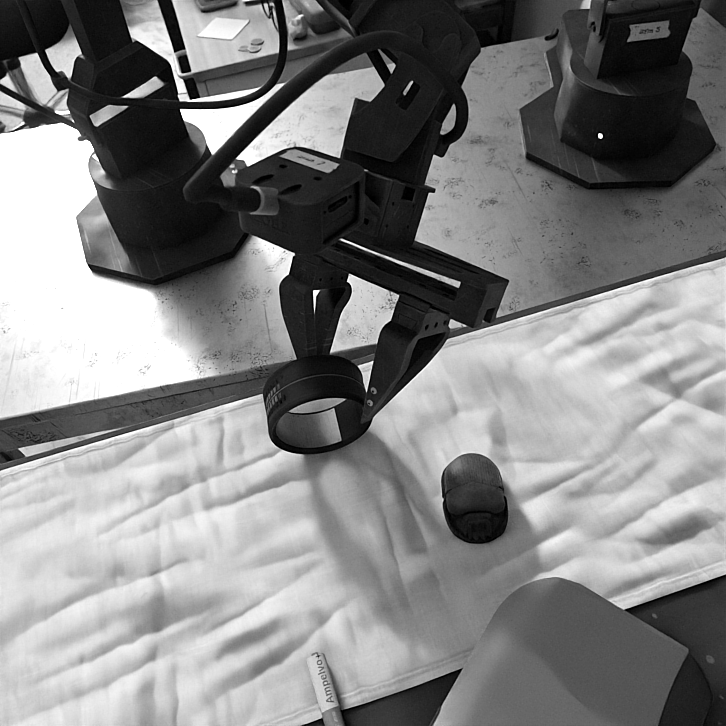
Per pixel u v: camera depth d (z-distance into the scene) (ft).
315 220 0.847
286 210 0.842
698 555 1.193
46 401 1.820
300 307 1.220
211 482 1.381
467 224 2.117
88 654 1.185
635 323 1.540
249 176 0.883
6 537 1.346
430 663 1.122
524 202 2.159
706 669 1.082
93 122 1.854
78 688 1.150
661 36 2.017
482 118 2.482
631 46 2.027
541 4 5.660
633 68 2.092
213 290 2.034
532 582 1.099
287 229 0.863
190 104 1.772
